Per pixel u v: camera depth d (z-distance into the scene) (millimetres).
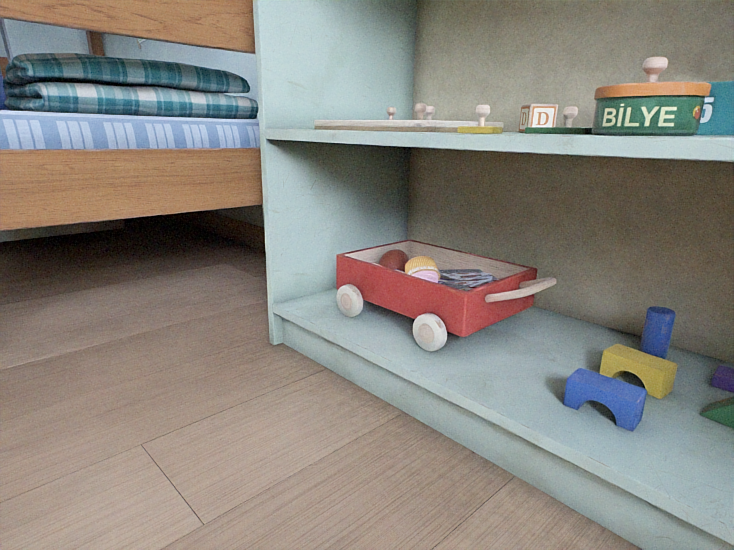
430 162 1092
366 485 605
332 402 785
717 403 614
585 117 835
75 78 930
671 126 473
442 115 1045
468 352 763
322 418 742
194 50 1809
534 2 863
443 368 710
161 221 2201
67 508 567
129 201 870
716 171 719
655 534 512
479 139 550
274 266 939
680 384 682
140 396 794
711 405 619
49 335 1016
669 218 773
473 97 983
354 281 891
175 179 917
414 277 784
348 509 568
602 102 508
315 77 908
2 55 2273
